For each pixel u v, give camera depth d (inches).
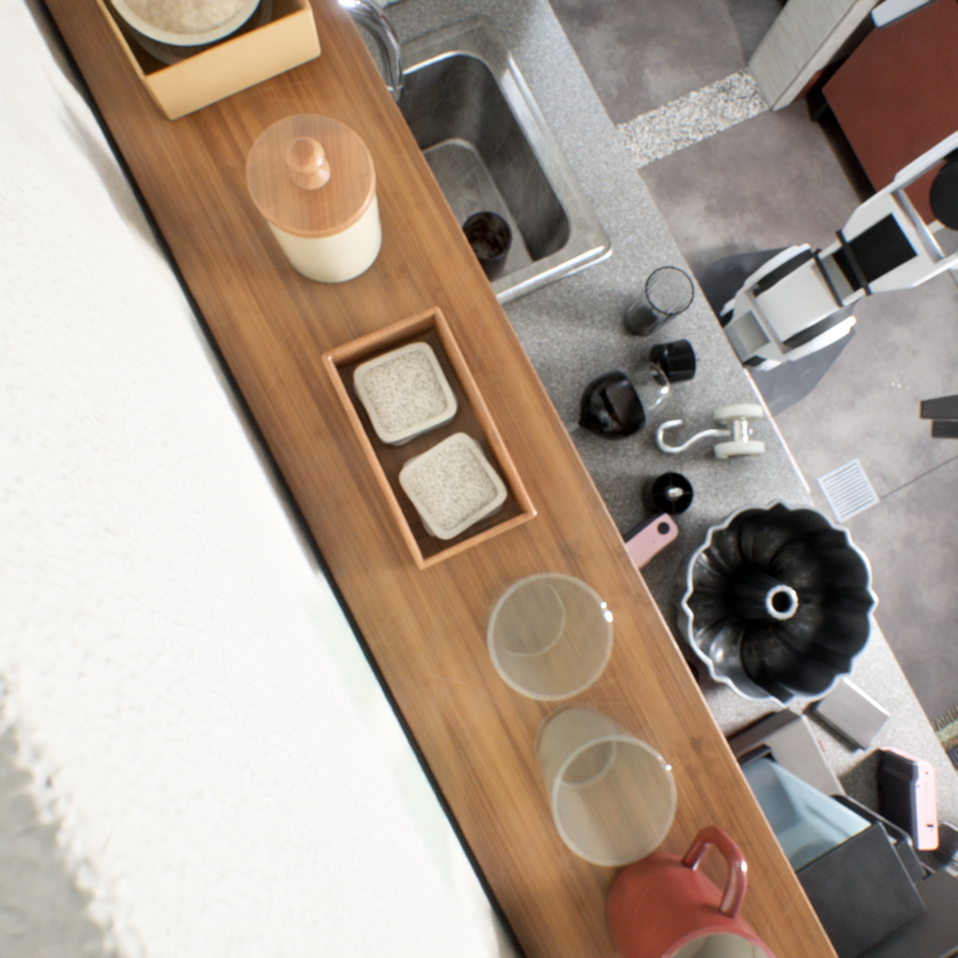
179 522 8.67
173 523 8.44
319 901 7.10
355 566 16.88
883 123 67.51
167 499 8.65
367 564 16.91
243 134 17.52
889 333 74.72
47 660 4.71
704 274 66.00
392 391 16.34
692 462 34.36
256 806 6.76
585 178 35.08
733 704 33.52
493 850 16.63
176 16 15.87
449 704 16.82
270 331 17.16
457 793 16.66
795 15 66.78
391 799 12.26
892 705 34.31
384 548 16.99
